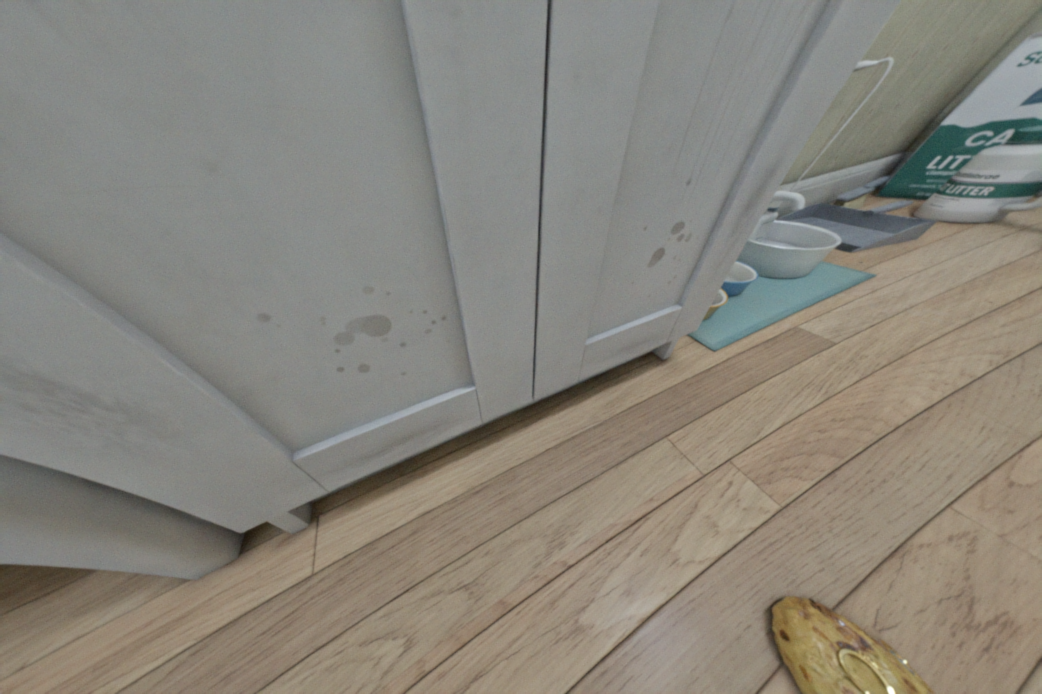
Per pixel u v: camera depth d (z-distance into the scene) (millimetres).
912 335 532
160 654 267
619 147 196
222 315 159
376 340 210
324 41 119
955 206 875
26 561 213
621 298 317
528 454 380
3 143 107
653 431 398
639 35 162
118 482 183
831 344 520
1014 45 973
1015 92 910
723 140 245
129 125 113
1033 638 265
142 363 150
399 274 188
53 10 98
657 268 313
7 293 121
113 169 117
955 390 442
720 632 255
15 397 141
